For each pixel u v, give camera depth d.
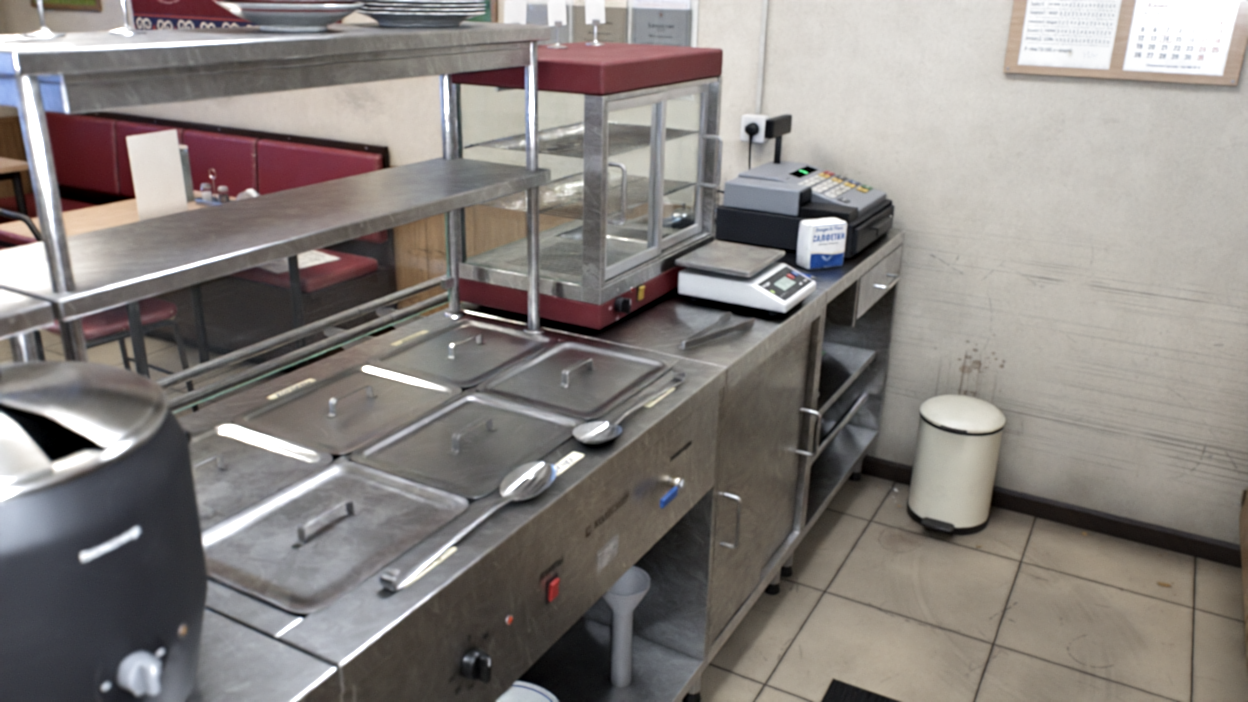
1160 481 2.955
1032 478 3.142
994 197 2.951
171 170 3.578
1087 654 2.515
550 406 1.750
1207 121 2.630
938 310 3.133
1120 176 2.769
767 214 2.814
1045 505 3.139
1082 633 2.597
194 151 4.527
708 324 2.201
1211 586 2.816
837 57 3.057
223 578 1.233
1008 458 3.161
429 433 1.648
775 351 2.215
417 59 1.626
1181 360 2.830
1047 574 2.856
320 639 1.131
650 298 2.295
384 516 1.392
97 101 1.162
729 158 3.331
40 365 0.977
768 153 3.258
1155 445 2.932
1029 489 3.157
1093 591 2.780
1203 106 2.624
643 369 1.939
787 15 3.095
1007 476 3.180
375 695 1.161
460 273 2.253
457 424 1.683
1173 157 2.693
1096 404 2.980
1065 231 2.881
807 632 2.577
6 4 5.023
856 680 2.403
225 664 1.086
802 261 2.641
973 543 3.007
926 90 2.957
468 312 2.251
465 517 1.393
